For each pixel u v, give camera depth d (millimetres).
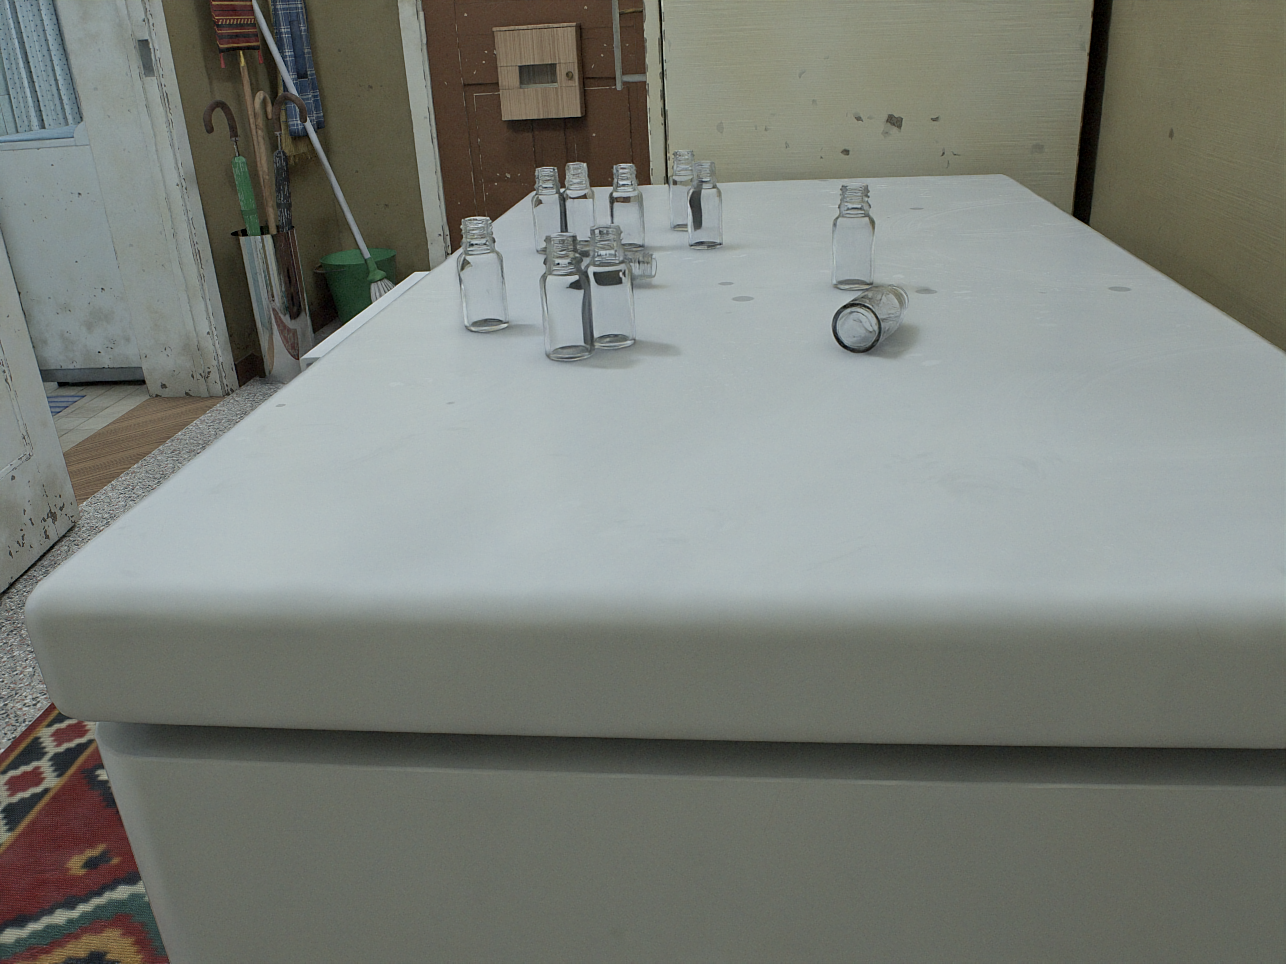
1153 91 958
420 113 3977
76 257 3268
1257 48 753
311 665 338
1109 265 689
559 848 359
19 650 1938
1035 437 421
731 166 1165
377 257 4086
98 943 1276
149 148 2979
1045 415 443
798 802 340
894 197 980
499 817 356
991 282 661
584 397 495
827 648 315
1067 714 316
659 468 412
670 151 1165
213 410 3176
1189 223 883
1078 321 571
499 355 566
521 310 654
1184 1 882
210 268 3183
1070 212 1146
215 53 3228
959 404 461
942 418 446
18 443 2226
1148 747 324
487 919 377
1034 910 349
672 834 351
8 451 2188
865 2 1083
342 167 4106
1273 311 738
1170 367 493
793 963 370
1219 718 311
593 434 449
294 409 501
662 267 747
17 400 2221
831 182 1085
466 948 384
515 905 372
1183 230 896
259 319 3297
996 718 319
